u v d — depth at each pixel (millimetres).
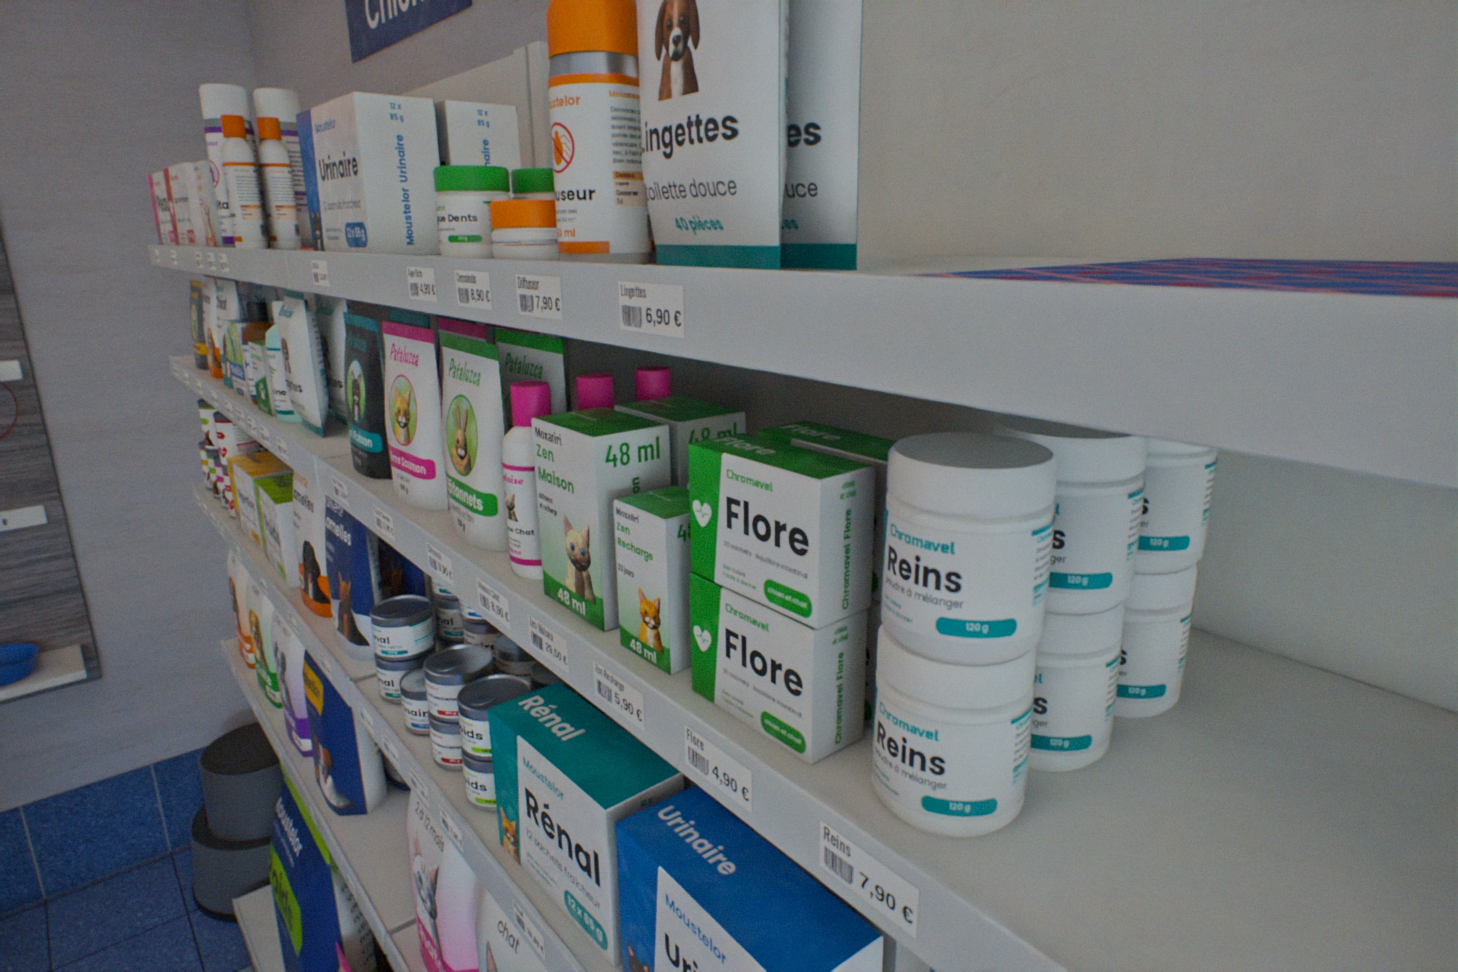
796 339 362
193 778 2683
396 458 884
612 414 623
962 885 359
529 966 893
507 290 564
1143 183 563
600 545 573
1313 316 217
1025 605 357
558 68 507
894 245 729
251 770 2376
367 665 1179
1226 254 533
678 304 422
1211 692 506
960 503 344
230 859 2368
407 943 1228
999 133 636
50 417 2287
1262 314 225
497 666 982
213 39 2341
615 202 520
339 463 1032
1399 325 203
